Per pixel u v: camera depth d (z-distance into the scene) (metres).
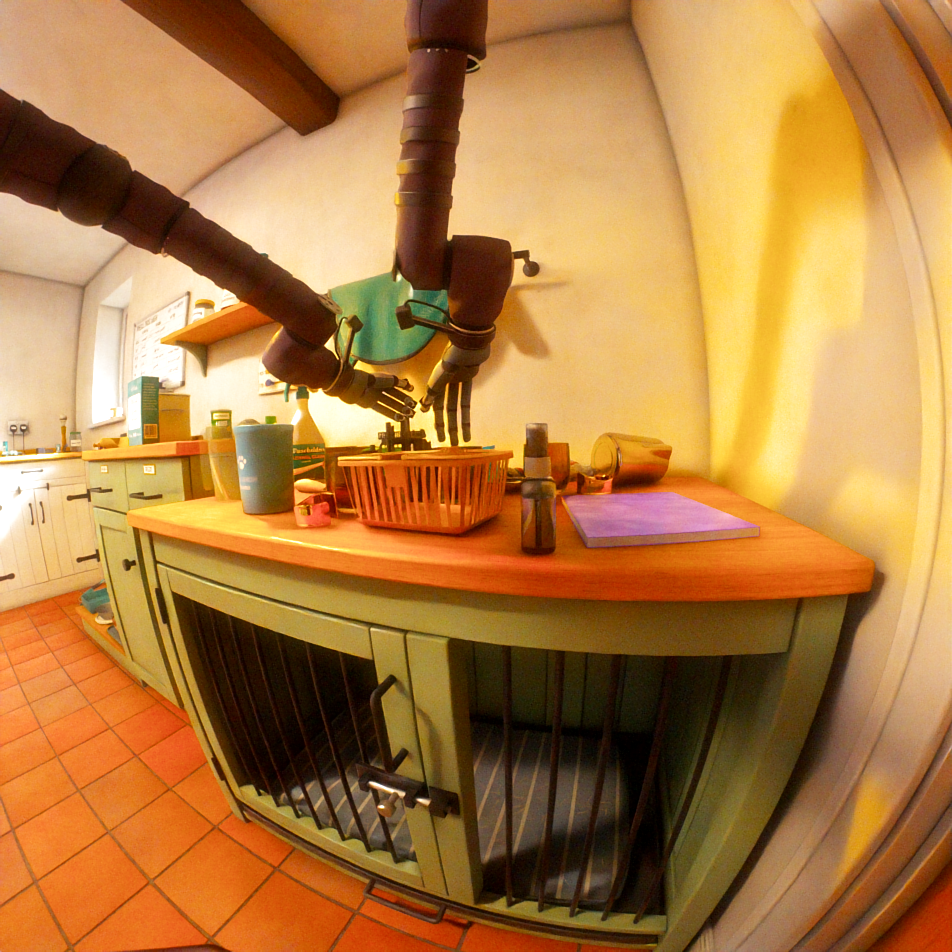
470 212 0.876
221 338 1.172
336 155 0.995
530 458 0.303
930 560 0.141
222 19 0.472
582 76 0.742
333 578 0.364
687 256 0.731
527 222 0.835
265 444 0.482
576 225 0.801
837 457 0.284
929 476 0.146
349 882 0.447
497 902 0.366
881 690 0.160
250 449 0.475
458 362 0.496
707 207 0.574
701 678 0.514
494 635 0.314
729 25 0.253
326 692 0.902
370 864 0.418
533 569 0.279
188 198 1.278
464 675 0.360
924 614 0.140
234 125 0.977
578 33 0.721
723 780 0.327
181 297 1.266
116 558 0.826
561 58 0.750
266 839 0.509
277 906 0.360
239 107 0.896
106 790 0.475
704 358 0.743
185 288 1.275
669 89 0.582
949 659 0.110
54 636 1.034
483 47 0.244
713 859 0.252
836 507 0.284
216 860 0.419
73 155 0.182
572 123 0.771
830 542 0.252
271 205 1.092
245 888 0.378
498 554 0.309
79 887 0.225
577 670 0.830
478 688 0.914
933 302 0.129
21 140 0.122
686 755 0.506
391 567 0.315
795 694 0.229
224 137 1.023
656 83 0.660
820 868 0.142
